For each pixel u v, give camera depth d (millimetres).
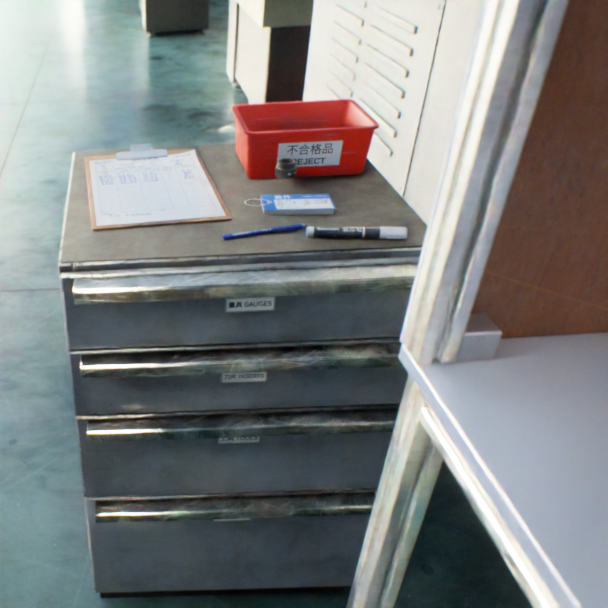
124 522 1286
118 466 1197
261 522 1285
